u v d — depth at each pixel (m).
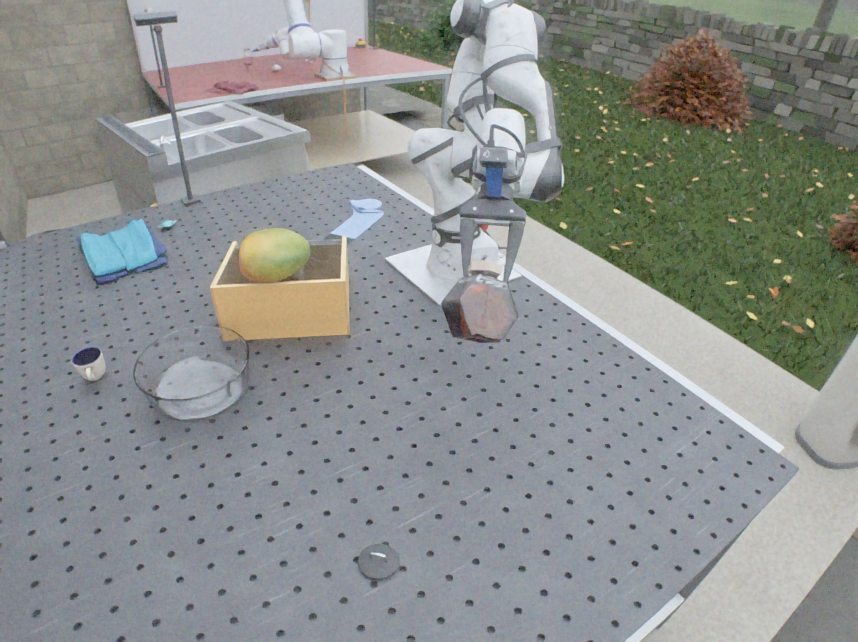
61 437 0.931
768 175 5.108
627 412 1.060
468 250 0.896
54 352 1.130
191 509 0.831
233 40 3.867
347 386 1.097
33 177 3.582
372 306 1.333
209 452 0.934
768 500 0.876
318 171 2.070
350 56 4.007
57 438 0.928
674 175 4.812
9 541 0.749
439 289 1.391
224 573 0.743
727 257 3.485
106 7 3.300
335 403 1.056
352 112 4.863
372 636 0.681
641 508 0.869
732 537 0.816
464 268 0.886
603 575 0.766
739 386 2.242
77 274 1.408
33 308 1.266
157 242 1.517
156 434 0.958
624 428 1.024
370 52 4.184
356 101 4.824
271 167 2.248
